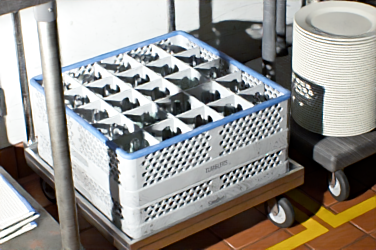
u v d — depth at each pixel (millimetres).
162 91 2504
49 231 2203
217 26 3010
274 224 2558
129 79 2544
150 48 2676
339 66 2464
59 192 2042
